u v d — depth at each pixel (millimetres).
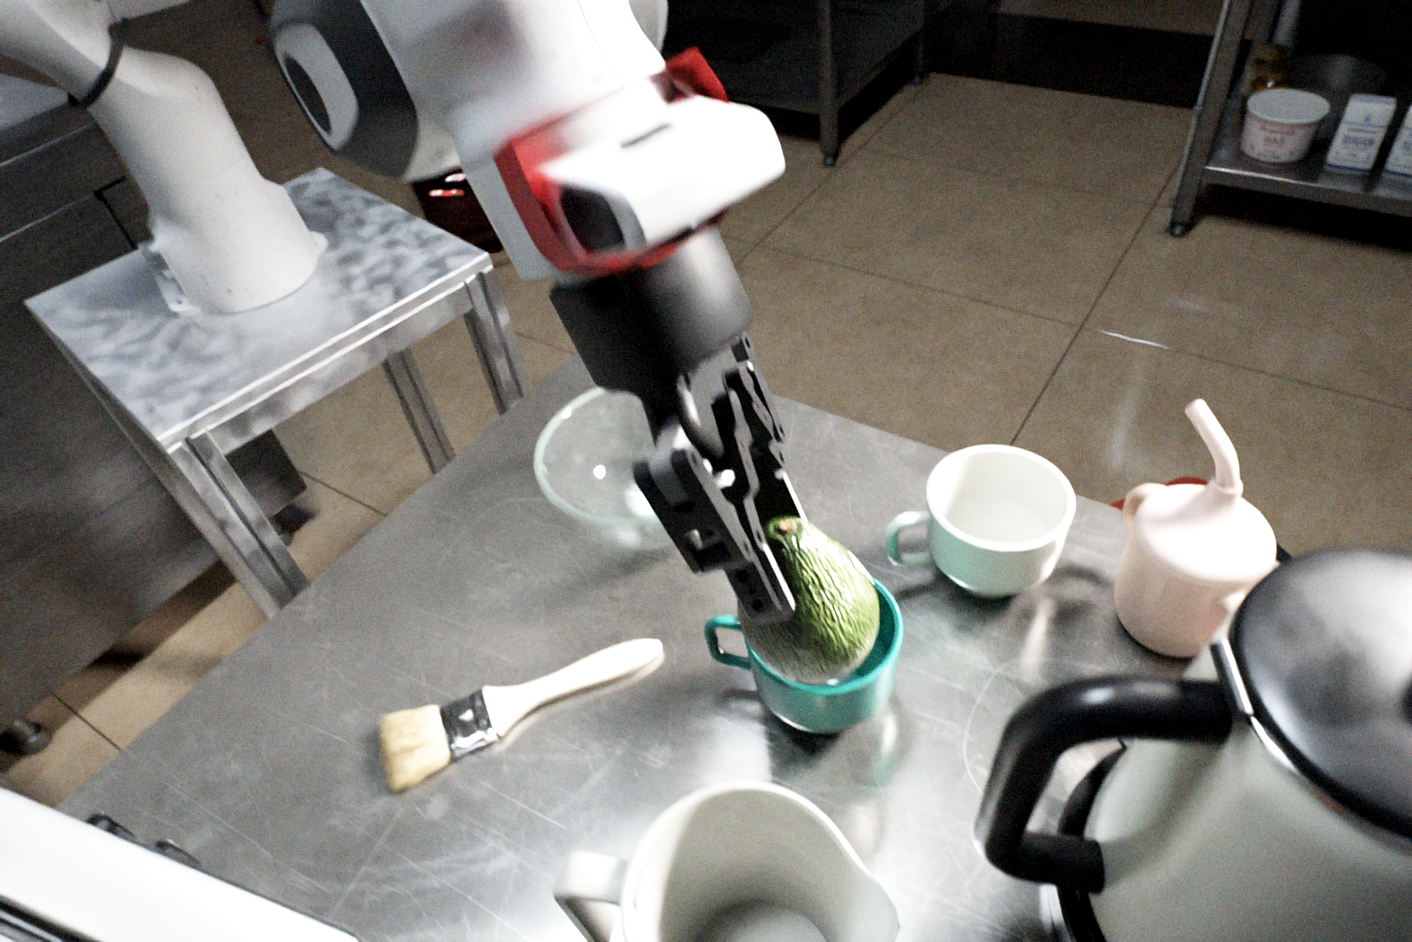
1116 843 408
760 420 422
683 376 366
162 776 573
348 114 358
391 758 556
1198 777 340
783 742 549
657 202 287
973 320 2220
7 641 1475
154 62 870
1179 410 1933
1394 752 284
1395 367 1963
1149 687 323
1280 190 2181
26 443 1403
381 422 2159
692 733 559
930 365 2115
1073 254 2376
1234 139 2315
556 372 827
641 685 587
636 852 395
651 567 655
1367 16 2762
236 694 612
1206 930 357
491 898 501
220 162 923
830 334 2234
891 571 632
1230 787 322
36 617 1500
